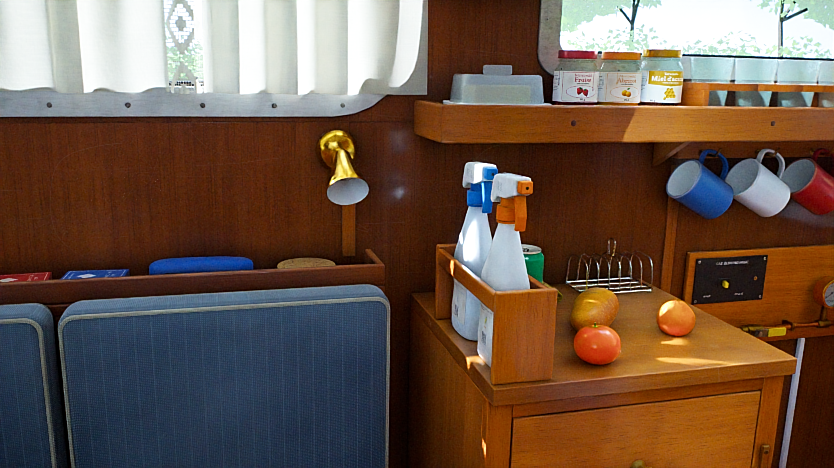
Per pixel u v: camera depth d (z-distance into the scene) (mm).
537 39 1289
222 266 1142
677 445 1063
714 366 1025
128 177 1165
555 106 1156
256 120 1196
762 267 1508
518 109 1140
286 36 1135
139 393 1017
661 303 1300
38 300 1037
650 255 1448
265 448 1084
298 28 1146
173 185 1185
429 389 1237
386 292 1322
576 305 1131
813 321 1579
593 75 1218
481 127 1131
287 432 1086
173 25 1089
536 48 1293
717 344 1109
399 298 1331
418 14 1192
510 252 970
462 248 1105
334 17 1154
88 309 996
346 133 1224
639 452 1047
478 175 1057
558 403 993
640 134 1204
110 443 1023
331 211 1262
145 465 1041
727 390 1064
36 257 1156
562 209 1376
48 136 1121
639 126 1200
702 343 1112
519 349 947
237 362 1042
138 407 1021
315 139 1228
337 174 1128
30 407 985
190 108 1162
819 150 1423
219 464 1071
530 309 938
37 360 978
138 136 1155
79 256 1172
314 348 1069
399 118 1257
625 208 1410
